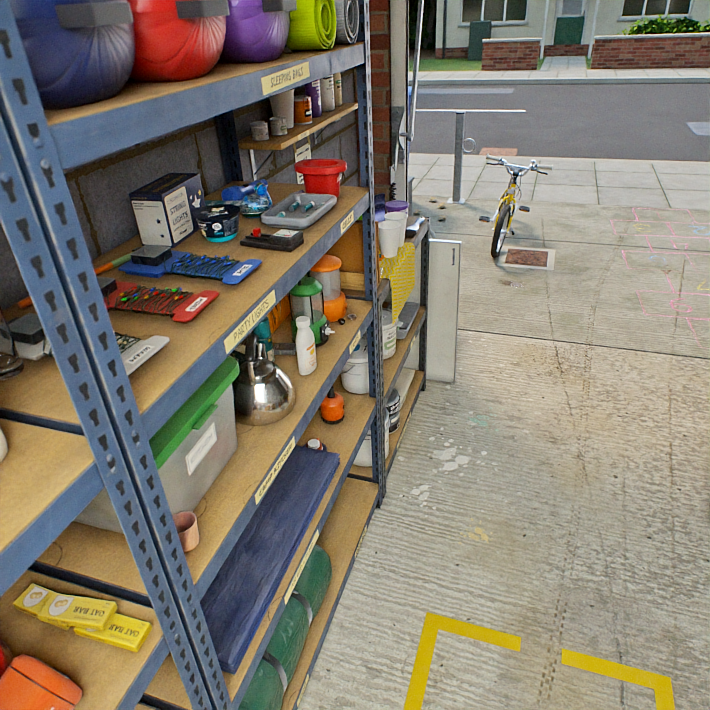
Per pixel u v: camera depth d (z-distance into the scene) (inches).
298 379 55.96
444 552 79.90
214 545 39.18
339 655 68.02
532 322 134.02
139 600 36.77
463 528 83.33
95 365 25.53
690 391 108.72
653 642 67.63
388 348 88.47
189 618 36.22
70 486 24.98
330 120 77.92
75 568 38.08
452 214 202.32
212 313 38.23
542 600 72.94
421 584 75.72
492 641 68.60
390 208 90.89
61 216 22.45
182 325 36.97
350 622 71.56
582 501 86.68
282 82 38.83
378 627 70.82
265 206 54.46
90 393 25.26
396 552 80.26
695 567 76.03
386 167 109.01
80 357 24.41
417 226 90.03
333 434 71.46
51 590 36.71
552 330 130.47
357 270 71.70
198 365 33.52
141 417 29.07
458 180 209.64
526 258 165.77
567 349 123.32
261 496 44.57
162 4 28.53
